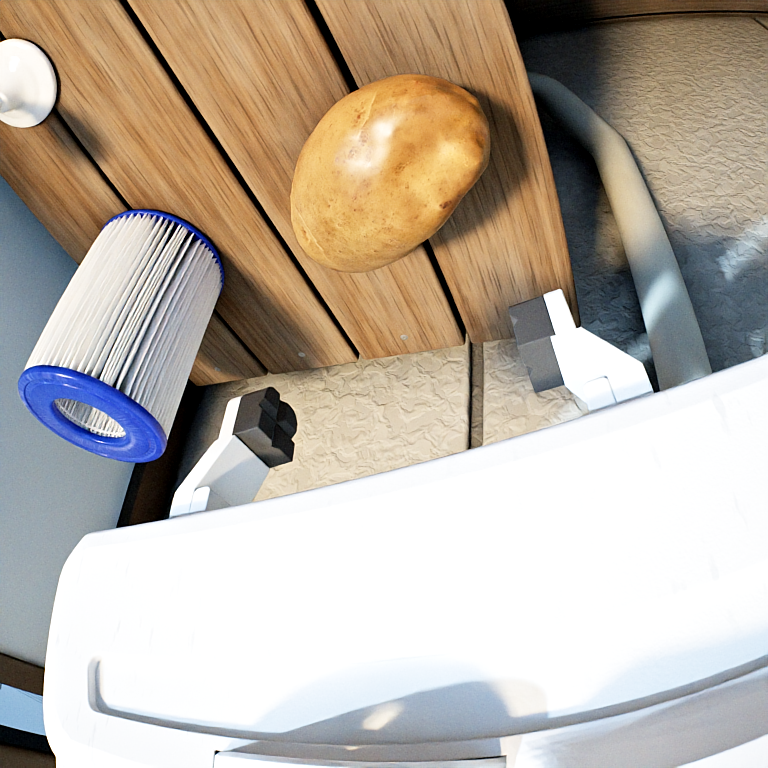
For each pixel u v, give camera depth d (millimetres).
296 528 103
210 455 145
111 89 254
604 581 71
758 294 370
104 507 421
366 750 67
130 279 301
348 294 385
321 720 76
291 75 249
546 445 91
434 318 396
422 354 473
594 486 82
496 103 251
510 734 63
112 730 85
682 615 63
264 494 448
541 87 557
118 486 442
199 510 131
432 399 441
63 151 290
